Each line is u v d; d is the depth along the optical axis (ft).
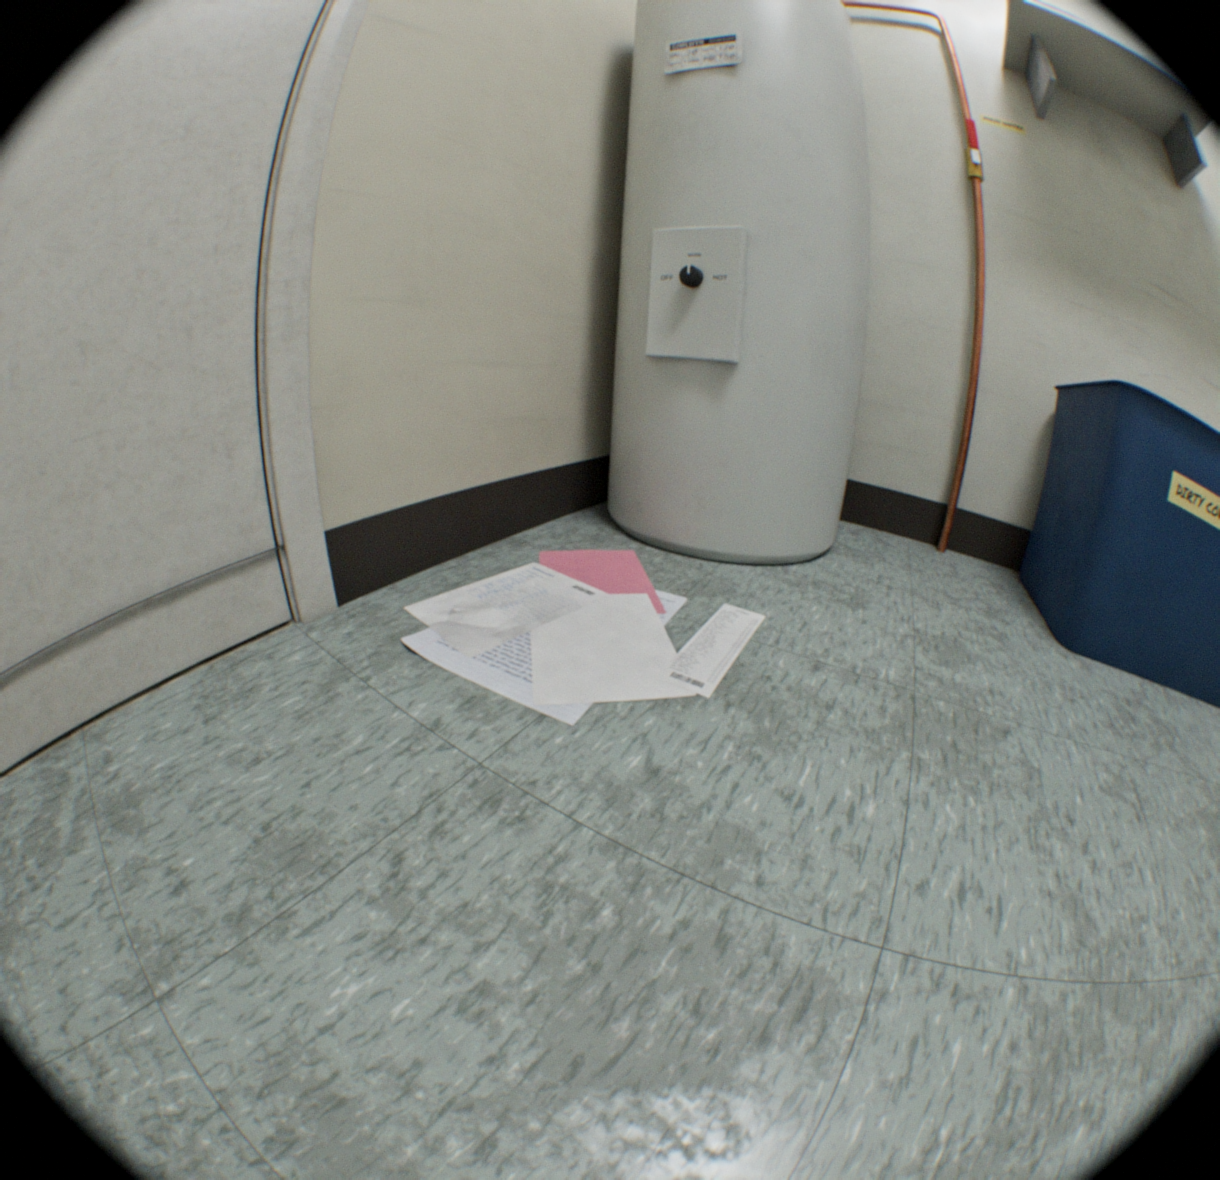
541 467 2.683
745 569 2.340
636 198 1.947
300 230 1.068
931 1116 0.279
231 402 1.159
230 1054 0.313
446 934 0.682
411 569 2.058
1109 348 1.711
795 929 0.714
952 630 1.835
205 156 0.638
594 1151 0.334
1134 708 1.180
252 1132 0.187
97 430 0.756
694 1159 0.315
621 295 2.321
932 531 2.991
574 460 2.935
